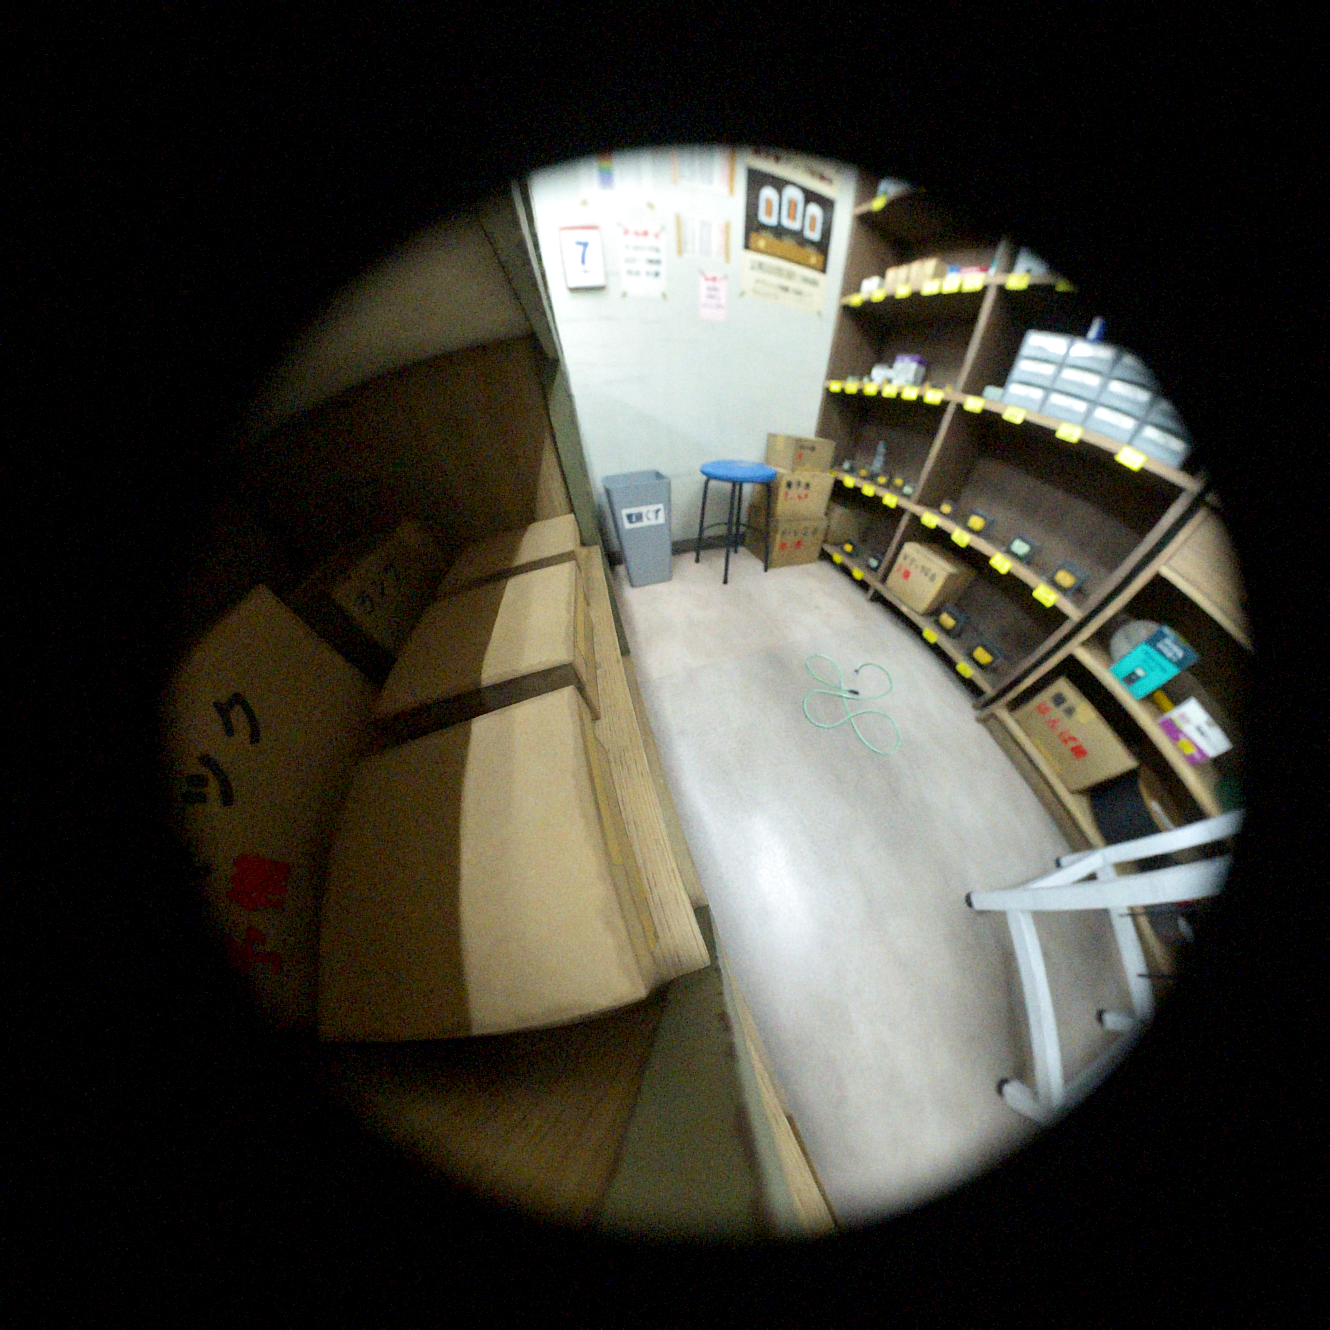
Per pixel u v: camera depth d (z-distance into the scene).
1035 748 0.551
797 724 0.711
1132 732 0.385
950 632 0.807
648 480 0.935
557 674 0.183
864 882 0.477
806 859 0.513
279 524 0.188
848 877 0.486
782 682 0.796
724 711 0.734
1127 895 0.146
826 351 0.683
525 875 0.100
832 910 0.450
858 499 1.177
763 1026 0.331
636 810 0.204
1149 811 0.270
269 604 0.094
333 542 0.263
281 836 0.083
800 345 0.658
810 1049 0.300
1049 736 0.512
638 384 0.672
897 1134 0.177
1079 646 0.400
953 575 0.733
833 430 0.951
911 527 0.804
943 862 0.484
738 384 0.749
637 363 0.616
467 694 0.165
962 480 0.675
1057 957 0.303
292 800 0.097
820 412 0.879
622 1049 0.082
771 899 0.469
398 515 0.299
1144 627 0.296
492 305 0.118
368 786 0.116
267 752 0.087
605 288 0.409
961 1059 0.239
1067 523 0.449
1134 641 0.323
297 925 0.071
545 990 0.074
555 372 0.250
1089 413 0.213
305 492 0.190
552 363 0.240
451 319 0.115
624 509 0.811
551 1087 0.058
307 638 0.127
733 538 1.317
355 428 0.181
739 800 0.592
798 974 0.384
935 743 0.670
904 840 0.523
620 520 0.838
